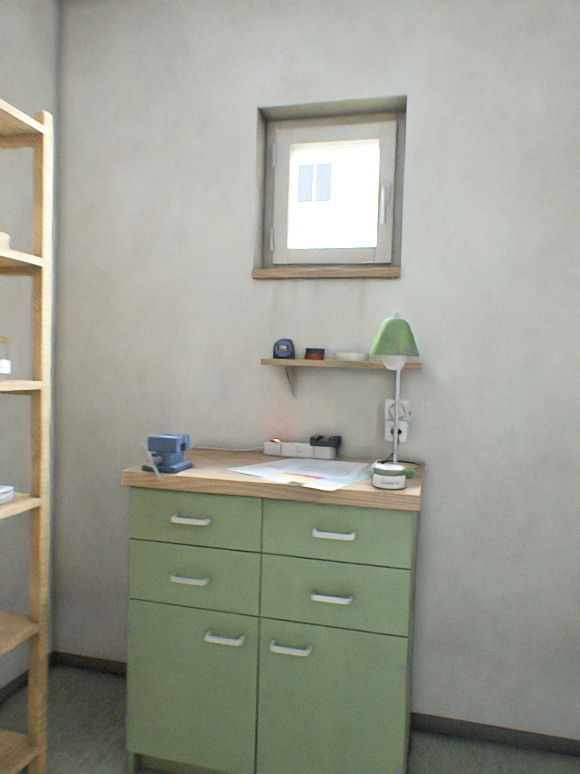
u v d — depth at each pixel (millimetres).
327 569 1489
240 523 1543
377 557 1456
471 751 1818
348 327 1934
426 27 1837
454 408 1860
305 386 1977
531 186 1779
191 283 2065
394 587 1449
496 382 1826
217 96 2015
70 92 2155
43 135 1559
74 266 2178
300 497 1484
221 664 1572
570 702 1808
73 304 2185
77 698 2040
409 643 1535
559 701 1816
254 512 1532
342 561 1489
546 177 1768
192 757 1604
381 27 1871
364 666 1475
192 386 2079
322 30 1918
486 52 1796
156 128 2076
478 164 1814
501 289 1812
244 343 2025
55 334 2201
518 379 1810
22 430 2046
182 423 2094
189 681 1597
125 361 2141
